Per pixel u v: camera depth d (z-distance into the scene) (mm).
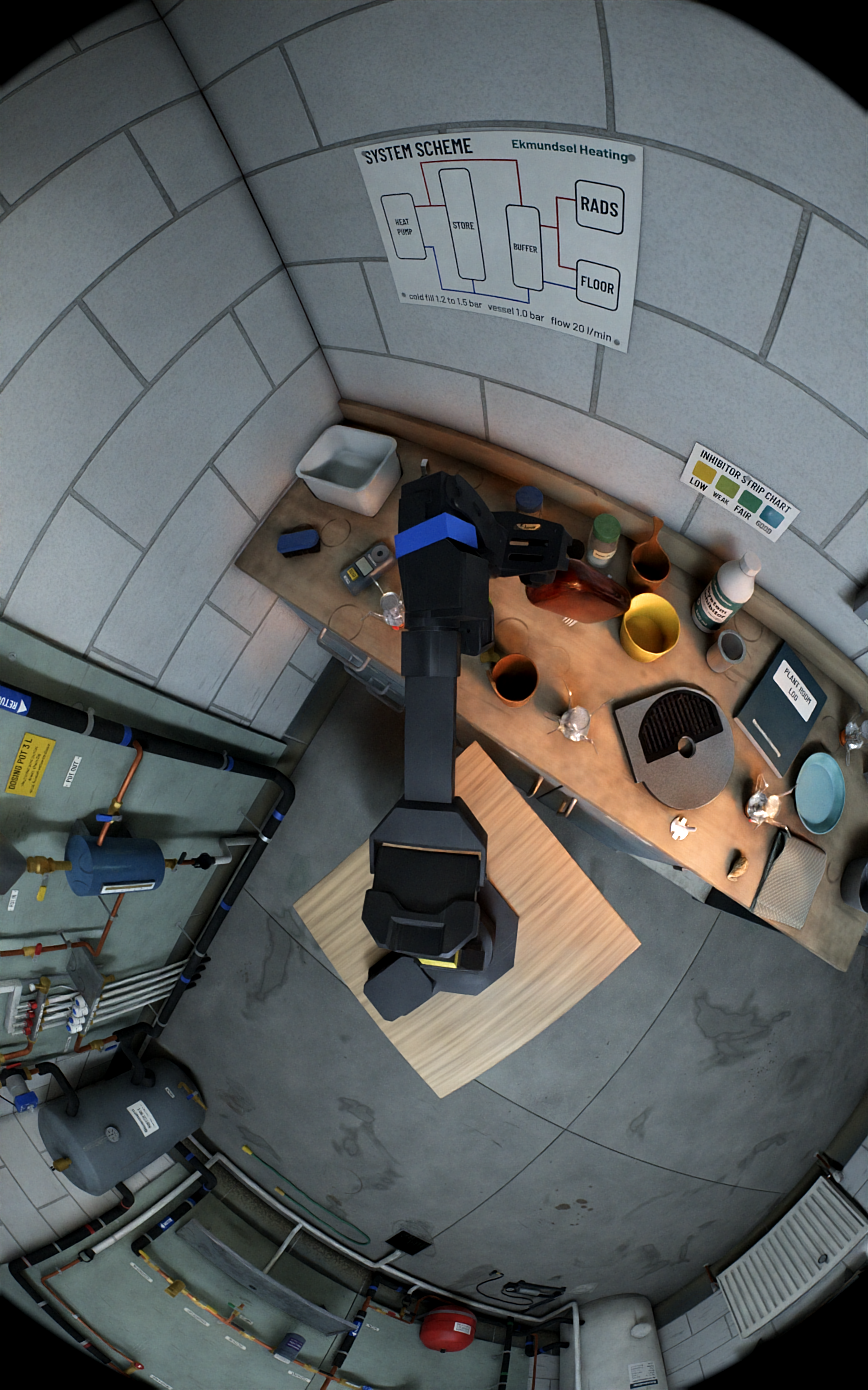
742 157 108
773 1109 859
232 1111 1366
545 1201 996
